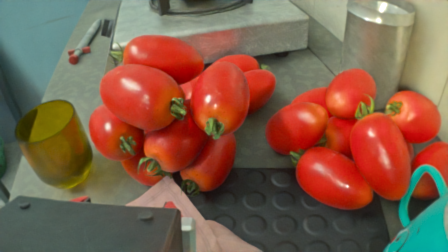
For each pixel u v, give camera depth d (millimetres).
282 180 337
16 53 1173
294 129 308
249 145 388
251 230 293
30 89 1296
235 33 476
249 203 318
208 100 254
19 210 125
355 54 390
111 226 119
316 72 506
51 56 1229
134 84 244
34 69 1243
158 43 291
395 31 341
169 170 284
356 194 268
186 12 505
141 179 320
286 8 512
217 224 290
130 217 128
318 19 665
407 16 330
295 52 563
